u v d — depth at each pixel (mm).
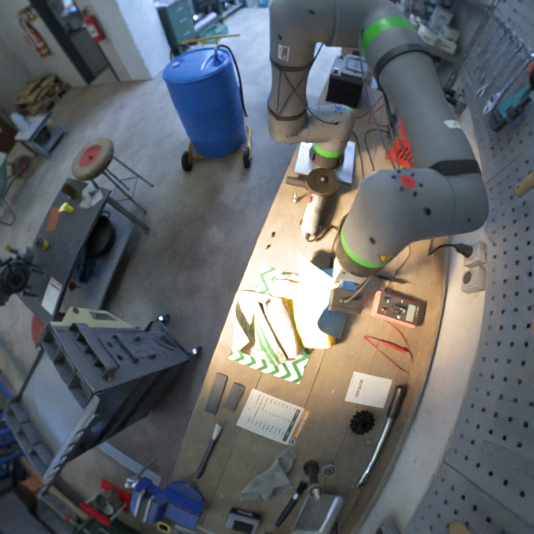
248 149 1836
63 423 553
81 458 1231
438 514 275
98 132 2260
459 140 247
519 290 340
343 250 368
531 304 298
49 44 1795
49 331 619
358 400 657
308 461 600
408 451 513
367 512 465
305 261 687
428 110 266
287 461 589
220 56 1205
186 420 1401
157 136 2148
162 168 2011
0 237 1900
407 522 330
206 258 1746
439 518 242
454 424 409
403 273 774
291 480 579
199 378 1495
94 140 1276
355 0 258
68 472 1164
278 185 1913
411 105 286
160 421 1391
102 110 2405
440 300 664
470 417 340
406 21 255
